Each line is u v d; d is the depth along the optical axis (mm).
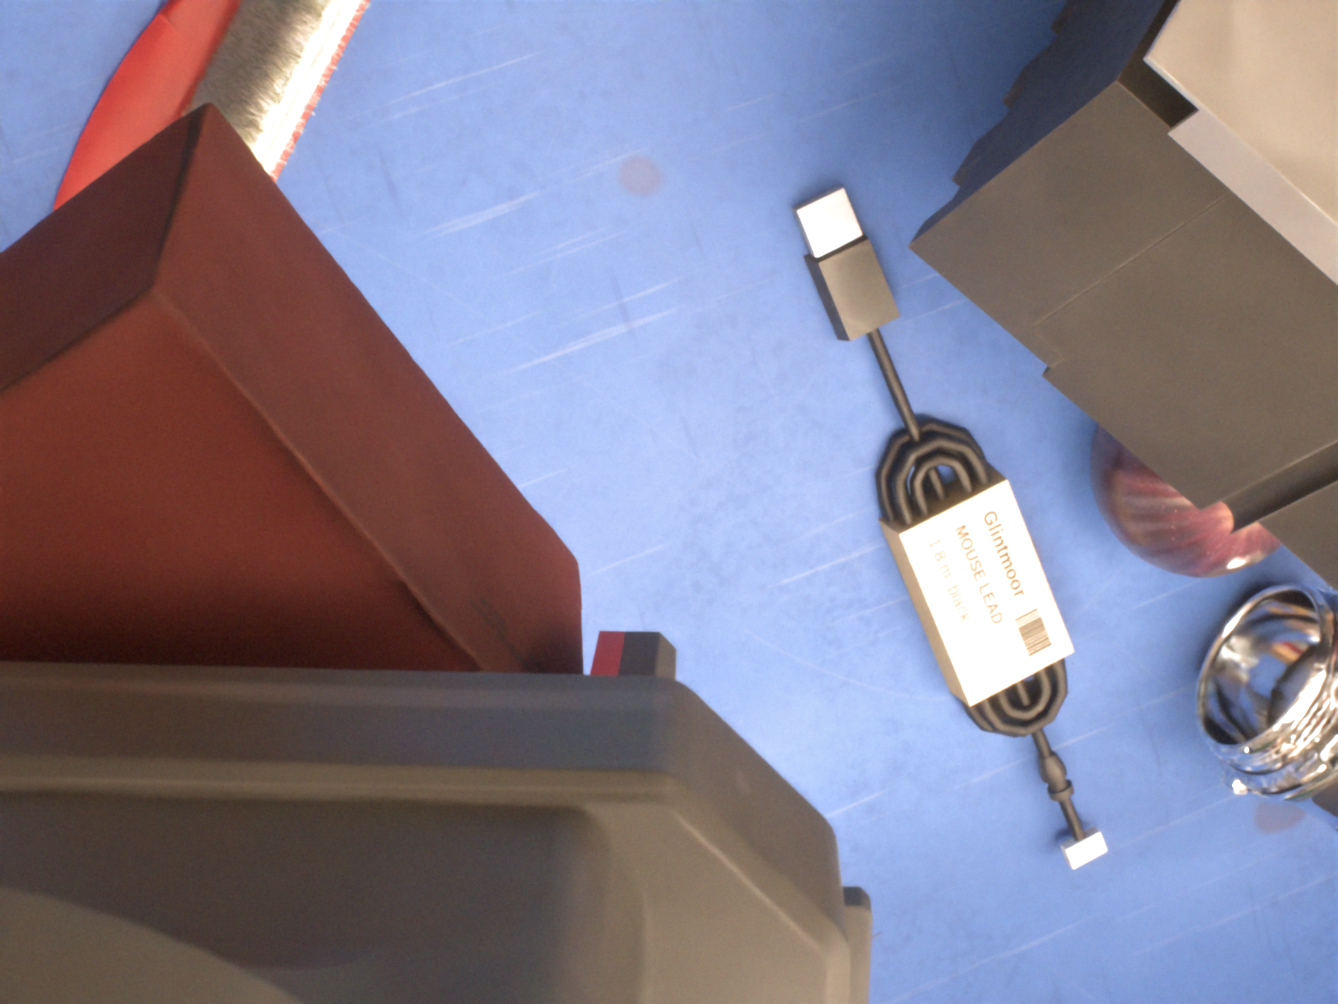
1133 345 488
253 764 193
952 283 502
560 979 165
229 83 474
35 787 192
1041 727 583
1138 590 592
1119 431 511
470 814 190
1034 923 610
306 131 511
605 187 531
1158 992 626
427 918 172
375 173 517
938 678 584
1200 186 444
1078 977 618
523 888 177
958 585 564
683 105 531
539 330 536
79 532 238
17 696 206
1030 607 571
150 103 496
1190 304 470
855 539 569
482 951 167
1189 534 544
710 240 540
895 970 603
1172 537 547
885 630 577
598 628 558
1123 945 619
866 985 217
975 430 570
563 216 530
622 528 553
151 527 238
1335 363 461
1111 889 613
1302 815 623
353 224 519
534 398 540
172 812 189
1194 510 540
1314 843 626
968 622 568
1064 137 452
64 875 178
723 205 539
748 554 563
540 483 545
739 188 539
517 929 171
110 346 229
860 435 562
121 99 495
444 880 178
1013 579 568
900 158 547
